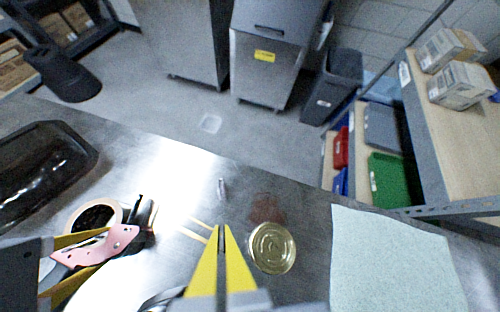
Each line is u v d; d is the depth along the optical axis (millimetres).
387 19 1374
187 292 94
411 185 866
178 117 1606
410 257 350
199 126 1566
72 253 267
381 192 836
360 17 1415
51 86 1437
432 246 363
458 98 580
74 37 1845
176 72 1627
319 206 391
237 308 81
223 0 1174
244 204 381
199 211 368
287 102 1804
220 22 1234
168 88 1788
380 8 1332
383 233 370
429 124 572
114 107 1614
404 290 322
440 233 379
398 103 1173
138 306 286
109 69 1872
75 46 1803
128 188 382
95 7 2139
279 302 301
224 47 1452
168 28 1252
